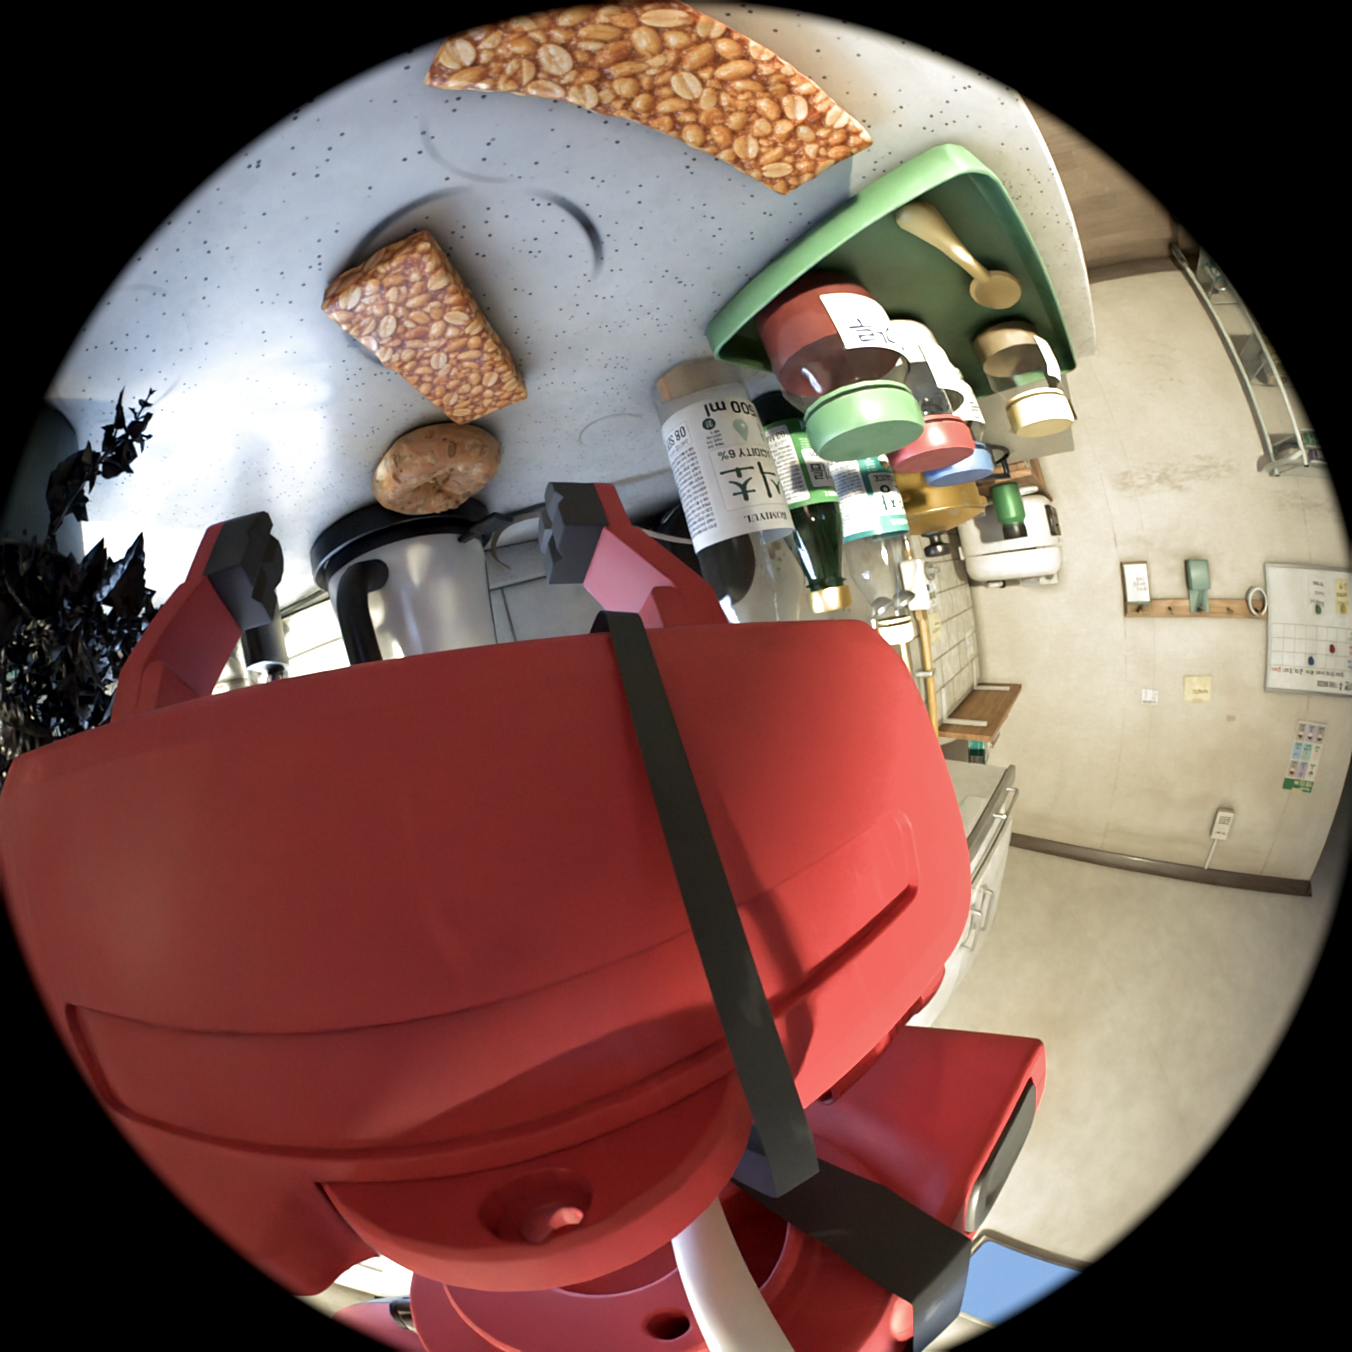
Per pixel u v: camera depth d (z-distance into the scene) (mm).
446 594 270
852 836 53
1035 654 1115
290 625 319
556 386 175
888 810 58
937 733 996
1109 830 898
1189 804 545
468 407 148
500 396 150
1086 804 999
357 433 136
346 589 183
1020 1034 573
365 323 66
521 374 153
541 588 490
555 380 169
